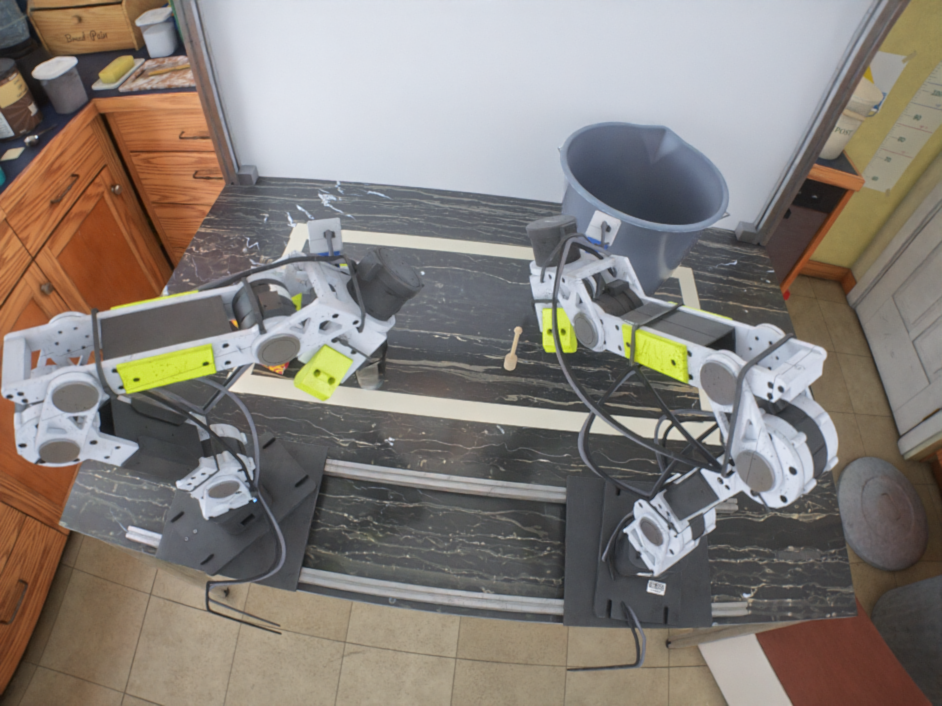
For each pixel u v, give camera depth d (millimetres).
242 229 1103
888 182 1712
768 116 927
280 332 439
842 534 747
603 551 704
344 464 782
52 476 1204
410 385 893
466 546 737
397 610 1334
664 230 761
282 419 842
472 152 1112
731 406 402
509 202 1190
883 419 1745
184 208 1510
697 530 563
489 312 995
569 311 582
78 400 366
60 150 1083
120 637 1198
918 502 1500
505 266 1068
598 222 660
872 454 1652
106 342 386
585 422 536
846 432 1708
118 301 1482
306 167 1186
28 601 1072
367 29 897
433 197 1187
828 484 804
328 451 791
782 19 760
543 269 596
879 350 1880
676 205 981
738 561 727
